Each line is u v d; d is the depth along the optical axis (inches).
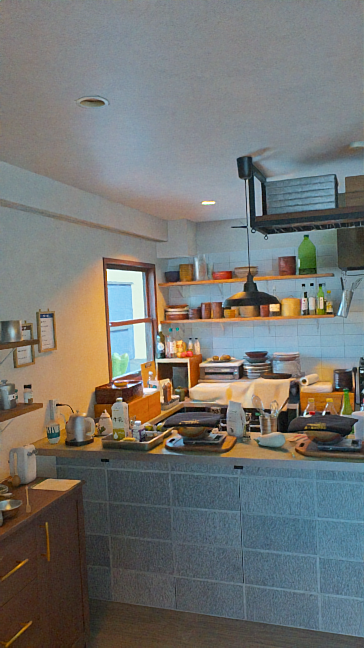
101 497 128.51
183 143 102.36
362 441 108.02
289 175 133.67
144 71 69.81
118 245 169.03
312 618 114.17
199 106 83.31
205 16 57.03
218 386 185.39
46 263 130.96
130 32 59.63
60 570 101.97
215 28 59.65
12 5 53.23
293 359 189.20
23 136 93.65
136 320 182.32
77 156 107.71
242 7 55.62
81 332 145.70
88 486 129.46
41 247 129.17
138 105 81.65
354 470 97.25
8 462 111.55
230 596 119.65
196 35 61.02
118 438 118.57
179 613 122.77
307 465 99.85
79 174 122.42
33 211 122.07
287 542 114.98
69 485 106.69
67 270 139.97
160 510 123.89
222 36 61.54
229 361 197.10
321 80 75.52
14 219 119.64
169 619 120.63
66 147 101.30
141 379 181.28
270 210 120.55
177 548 123.05
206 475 119.92
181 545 122.71
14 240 119.40
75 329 142.80
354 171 132.74
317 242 191.85
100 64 67.17
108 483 127.72
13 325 106.72
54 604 99.72
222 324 204.30
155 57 65.98
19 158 107.13
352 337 189.77
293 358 188.15
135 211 170.39
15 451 110.56
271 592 116.68
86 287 149.07
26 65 66.46
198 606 122.18
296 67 70.83
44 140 96.44
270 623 117.14
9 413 102.45
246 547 117.90
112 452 112.39
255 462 102.91
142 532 125.61
